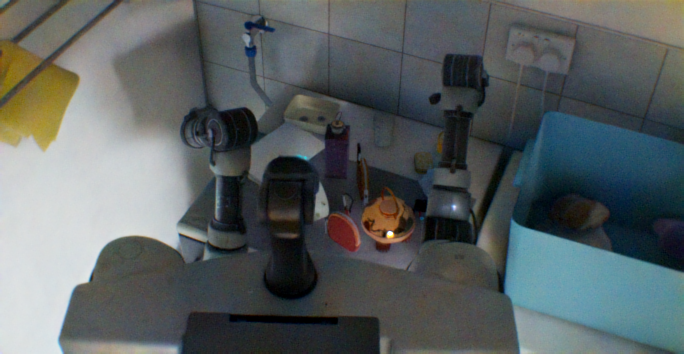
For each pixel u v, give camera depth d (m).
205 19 2.143
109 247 1.054
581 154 1.659
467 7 1.776
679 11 1.565
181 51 2.144
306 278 0.961
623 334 1.497
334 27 1.975
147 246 1.050
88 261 2.002
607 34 1.669
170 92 2.153
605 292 1.428
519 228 1.395
